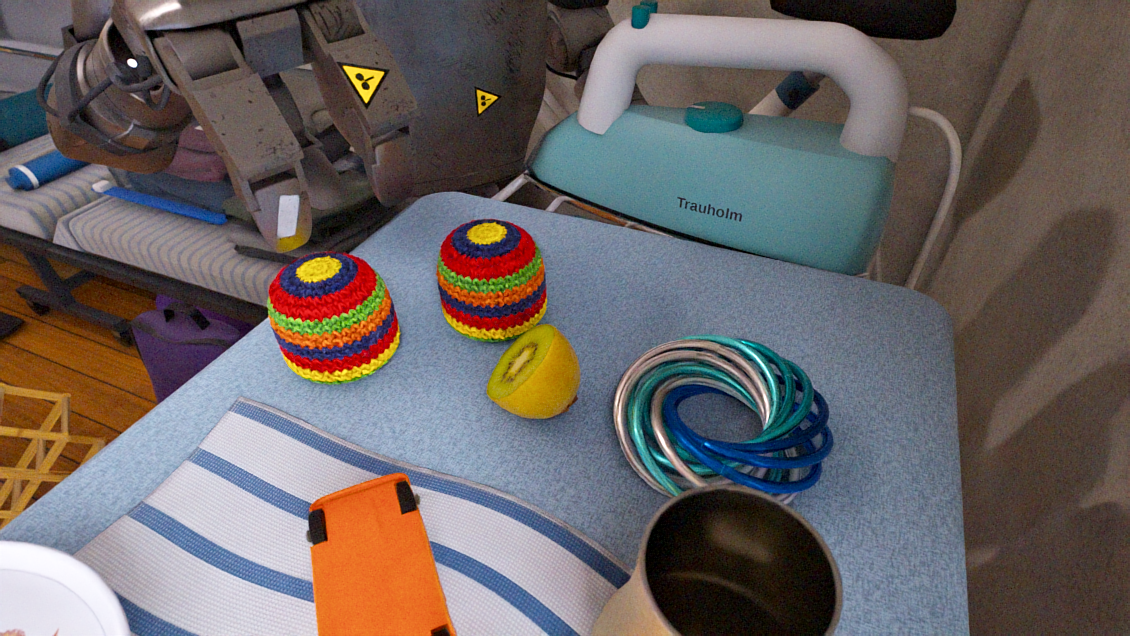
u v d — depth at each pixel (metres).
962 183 1.275
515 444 0.289
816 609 0.147
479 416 0.302
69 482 0.274
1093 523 0.499
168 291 1.359
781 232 0.408
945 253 1.256
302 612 0.229
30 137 1.727
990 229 0.994
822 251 0.402
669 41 0.398
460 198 0.467
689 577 0.203
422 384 0.319
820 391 0.313
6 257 1.973
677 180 0.429
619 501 0.265
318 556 0.211
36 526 0.258
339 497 0.234
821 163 0.389
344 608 0.195
